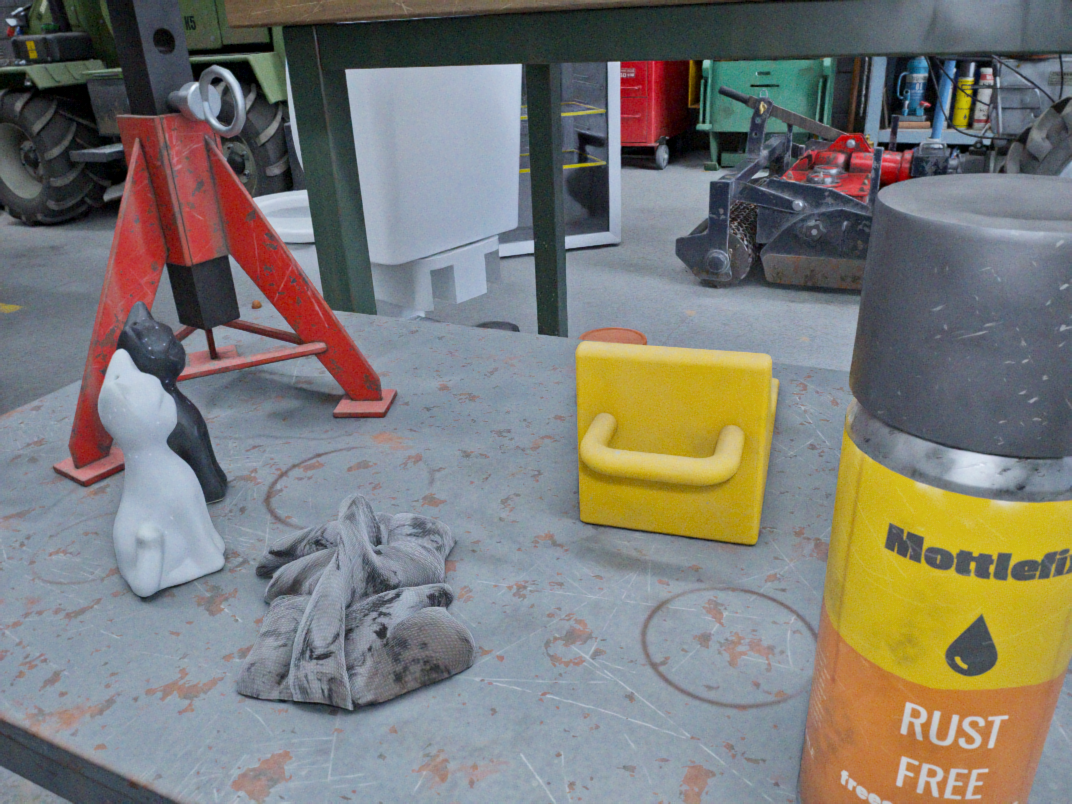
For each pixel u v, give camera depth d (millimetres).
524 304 2404
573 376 610
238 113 465
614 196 2852
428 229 1419
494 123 1458
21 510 475
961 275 172
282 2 727
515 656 348
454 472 491
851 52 584
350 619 349
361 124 1298
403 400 587
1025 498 184
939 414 185
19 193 3750
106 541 442
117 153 3492
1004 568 191
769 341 2052
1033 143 2001
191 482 394
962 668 205
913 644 209
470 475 487
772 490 455
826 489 453
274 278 544
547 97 1229
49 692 341
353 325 736
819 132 2547
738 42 613
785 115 2569
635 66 4035
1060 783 277
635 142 4200
